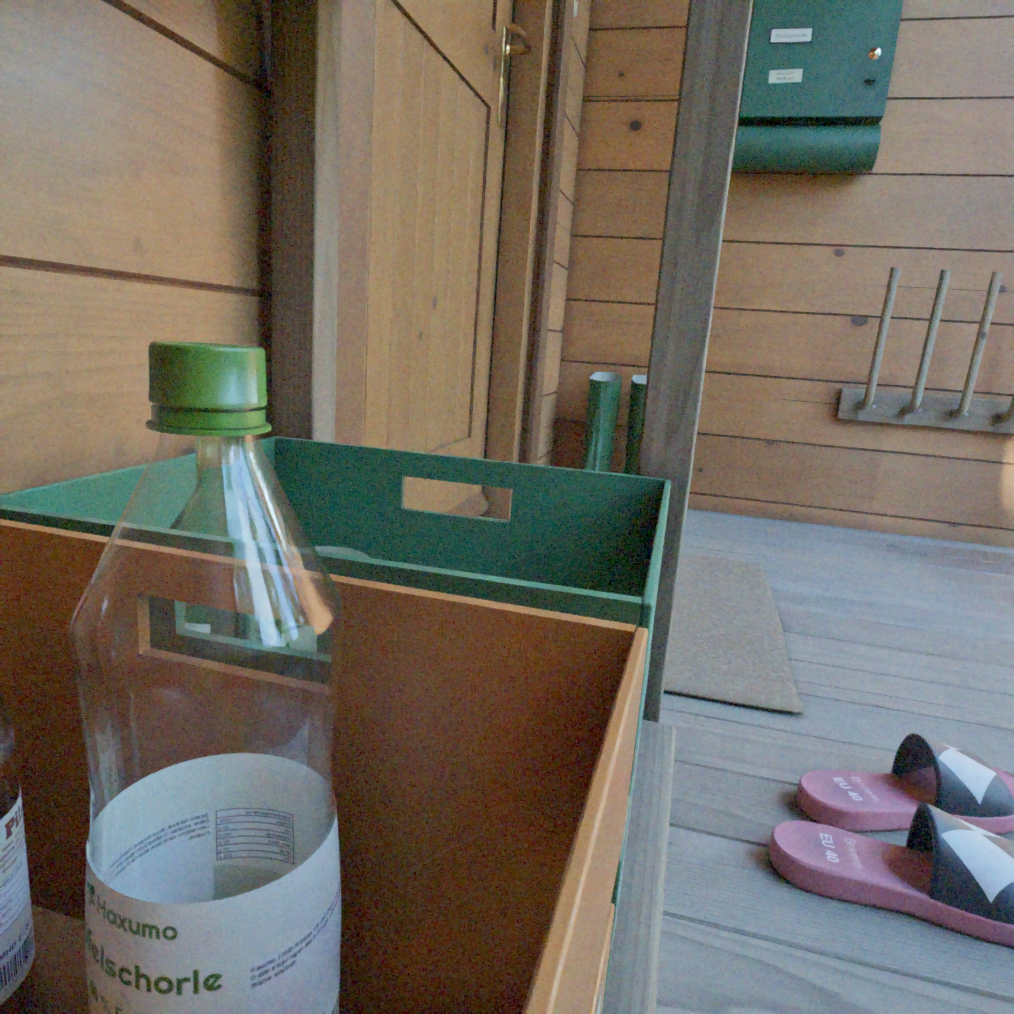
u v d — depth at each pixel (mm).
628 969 394
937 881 610
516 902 315
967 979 564
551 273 1811
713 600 1349
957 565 1743
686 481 609
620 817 254
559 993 123
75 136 469
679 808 748
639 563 614
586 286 2100
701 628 1206
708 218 564
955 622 1352
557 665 287
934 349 1906
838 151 1782
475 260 1601
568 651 285
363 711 317
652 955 404
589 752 291
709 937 587
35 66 436
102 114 487
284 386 687
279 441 672
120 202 511
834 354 1969
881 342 1832
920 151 1826
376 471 655
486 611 291
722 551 1721
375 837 329
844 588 1507
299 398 685
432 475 642
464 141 1443
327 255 674
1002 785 747
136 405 549
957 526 1976
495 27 1516
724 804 760
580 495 614
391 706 312
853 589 1504
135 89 511
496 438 1814
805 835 679
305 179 641
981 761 770
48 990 353
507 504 1841
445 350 1487
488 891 318
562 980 126
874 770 843
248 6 616
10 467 453
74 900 392
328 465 665
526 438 1844
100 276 503
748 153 1836
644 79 1954
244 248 651
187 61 556
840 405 1969
